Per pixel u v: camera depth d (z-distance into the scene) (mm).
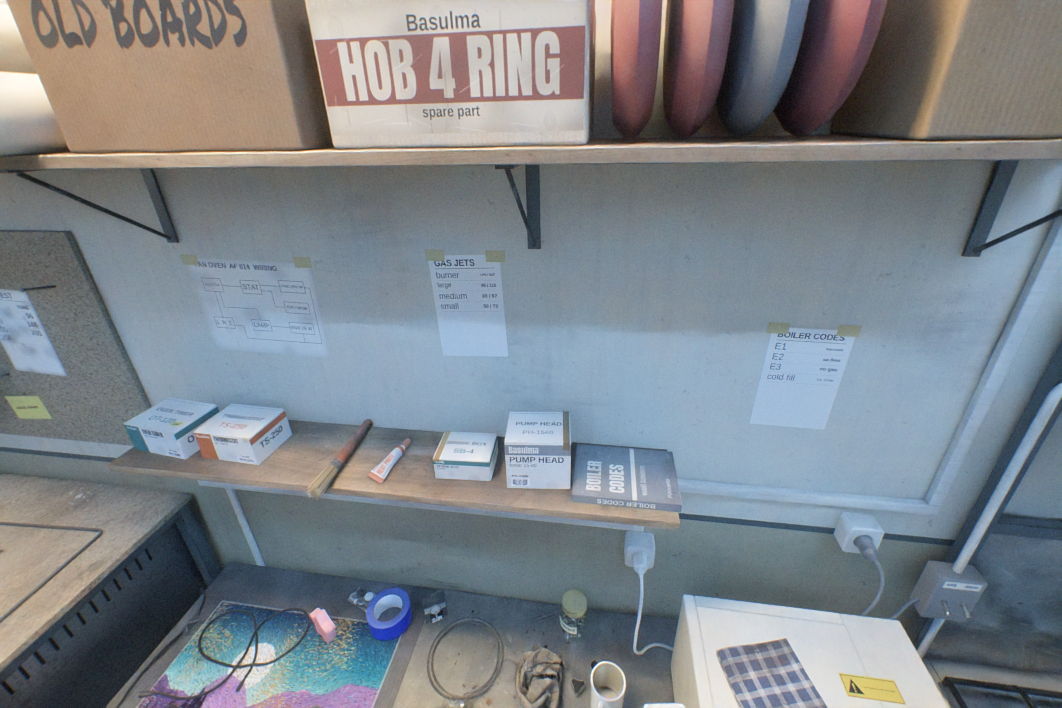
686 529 1093
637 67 492
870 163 711
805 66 513
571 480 916
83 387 1171
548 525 1157
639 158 522
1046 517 933
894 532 1006
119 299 1050
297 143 582
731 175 748
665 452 958
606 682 1067
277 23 527
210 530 1381
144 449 1023
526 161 542
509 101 536
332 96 564
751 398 917
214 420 1010
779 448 957
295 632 1211
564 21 494
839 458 946
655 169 761
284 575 1367
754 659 863
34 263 1022
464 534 1218
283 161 587
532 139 551
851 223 752
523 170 793
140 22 547
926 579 971
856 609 1122
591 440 1022
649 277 841
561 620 1160
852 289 797
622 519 832
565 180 790
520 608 1258
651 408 962
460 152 549
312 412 1111
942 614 971
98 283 1039
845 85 483
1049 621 1018
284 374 1073
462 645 1173
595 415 991
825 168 723
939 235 740
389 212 863
